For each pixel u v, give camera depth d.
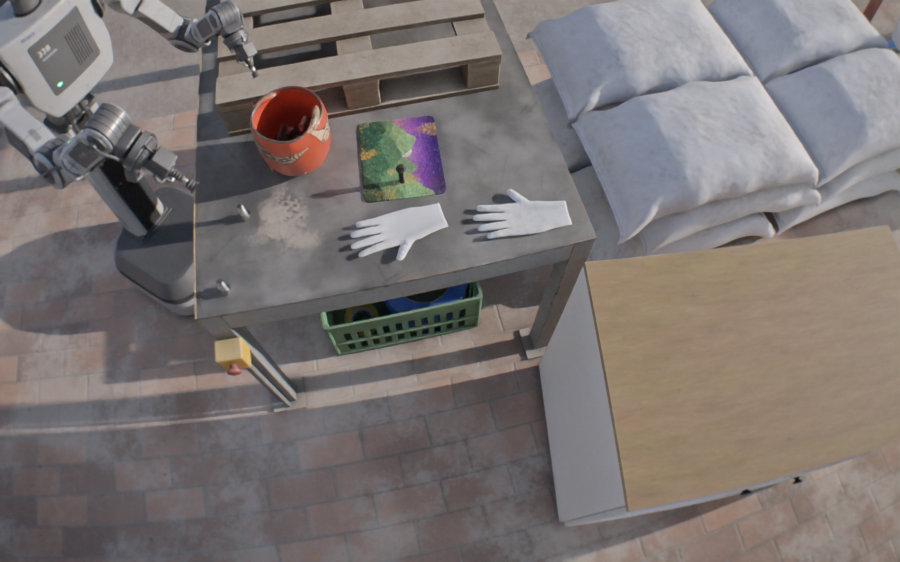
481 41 1.693
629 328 1.310
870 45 2.414
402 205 1.522
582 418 1.451
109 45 1.433
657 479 1.093
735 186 1.910
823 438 1.122
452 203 1.528
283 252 1.428
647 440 1.147
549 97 2.696
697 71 2.236
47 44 1.219
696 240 2.232
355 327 1.923
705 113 2.007
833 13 2.404
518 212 1.507
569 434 1.600
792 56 2.330
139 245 2.060
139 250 2.047
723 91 2.072
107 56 1.430
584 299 1.428
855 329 1.285
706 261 1.416
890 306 1.318
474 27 1.760
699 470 1.100
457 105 1.734
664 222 2.066
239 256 1.416
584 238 1.470
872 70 2.181
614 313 1.334
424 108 1.725
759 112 2.016
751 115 2.005
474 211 1.515
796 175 1.975
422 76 1.777
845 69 2.189
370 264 1.416
